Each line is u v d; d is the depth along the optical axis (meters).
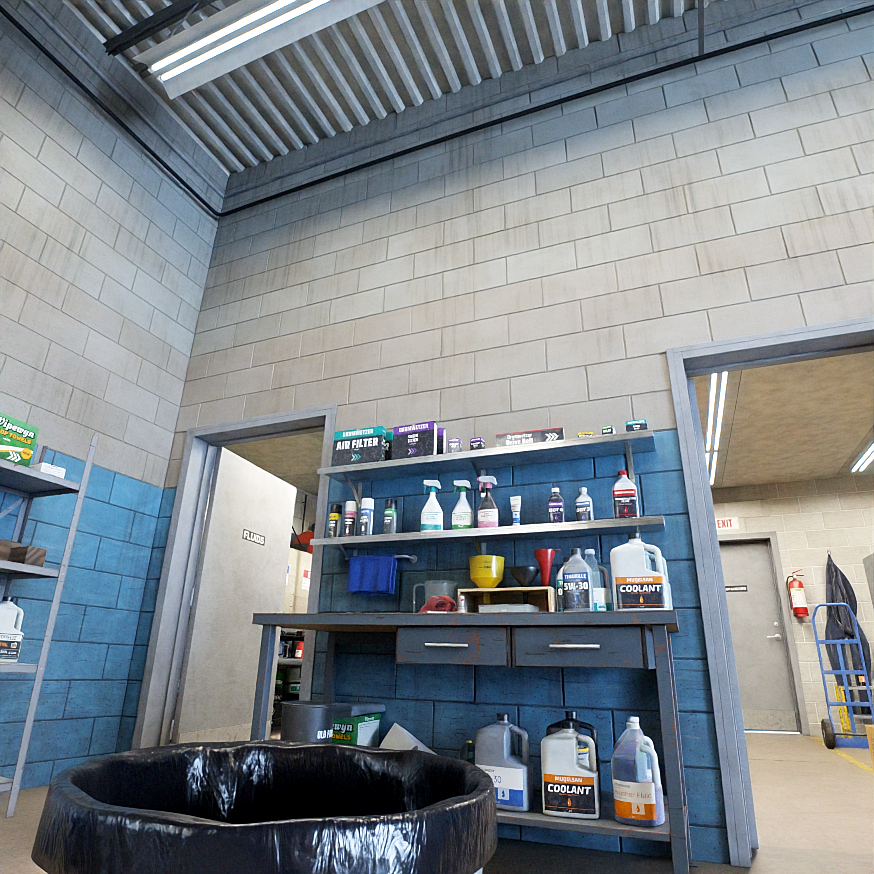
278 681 5.976
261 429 3.746
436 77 4.026
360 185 4.140
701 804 2.124
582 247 3.205
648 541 2.534
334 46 3.824
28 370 3.084
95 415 3.442
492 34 3.723
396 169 4.047
